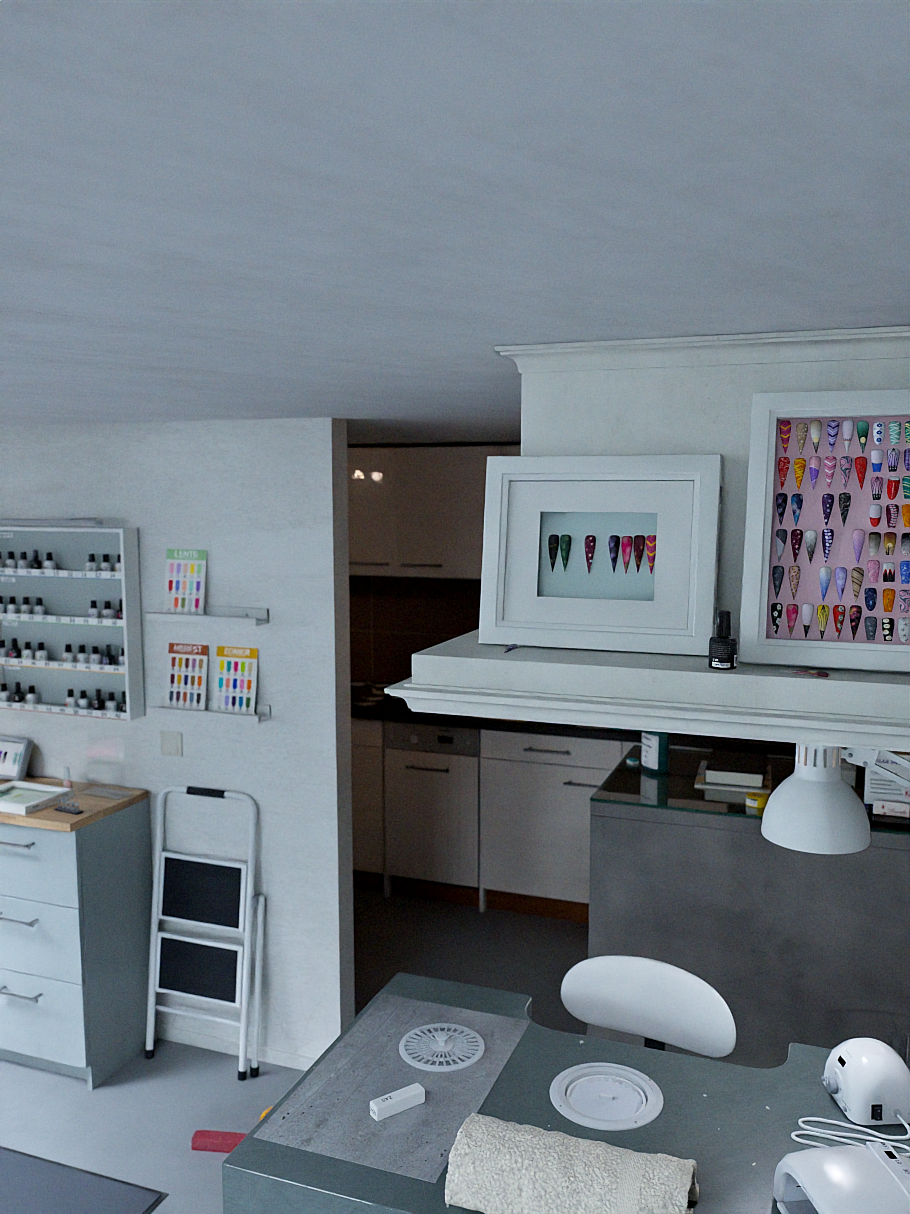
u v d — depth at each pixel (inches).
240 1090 123.06
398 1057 73.33
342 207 29.40
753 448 53.21
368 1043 75.17
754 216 30.35
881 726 46.75
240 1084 124.30
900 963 101.88
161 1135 114.50
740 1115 66.63
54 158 25.05
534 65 19.52
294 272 38.27
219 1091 122.85
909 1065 72.41
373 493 183.38
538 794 168.17
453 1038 75.43
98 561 129.93
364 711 176.90
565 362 57.68
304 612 120.67
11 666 136.78
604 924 112.27
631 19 17.60
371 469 183.01
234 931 125.74
